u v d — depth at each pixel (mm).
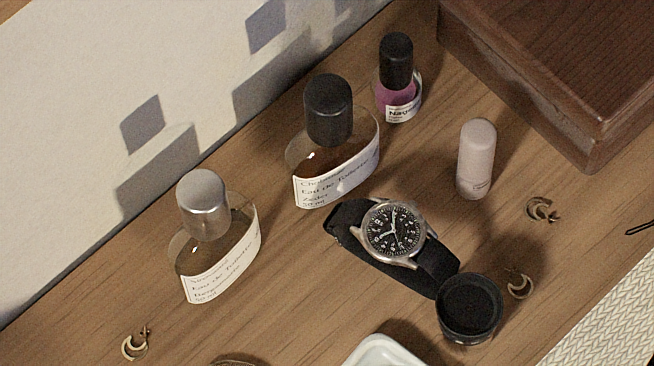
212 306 976
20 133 834
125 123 911
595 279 975
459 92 1023
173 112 945
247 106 1014
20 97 809
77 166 906
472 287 936
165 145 969
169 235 994
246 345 967
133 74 877
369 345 950
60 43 800
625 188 996
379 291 976
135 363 965
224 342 968
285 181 1005
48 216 924
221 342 968
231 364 953
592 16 955
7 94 798
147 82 895
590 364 951
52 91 828
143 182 983
